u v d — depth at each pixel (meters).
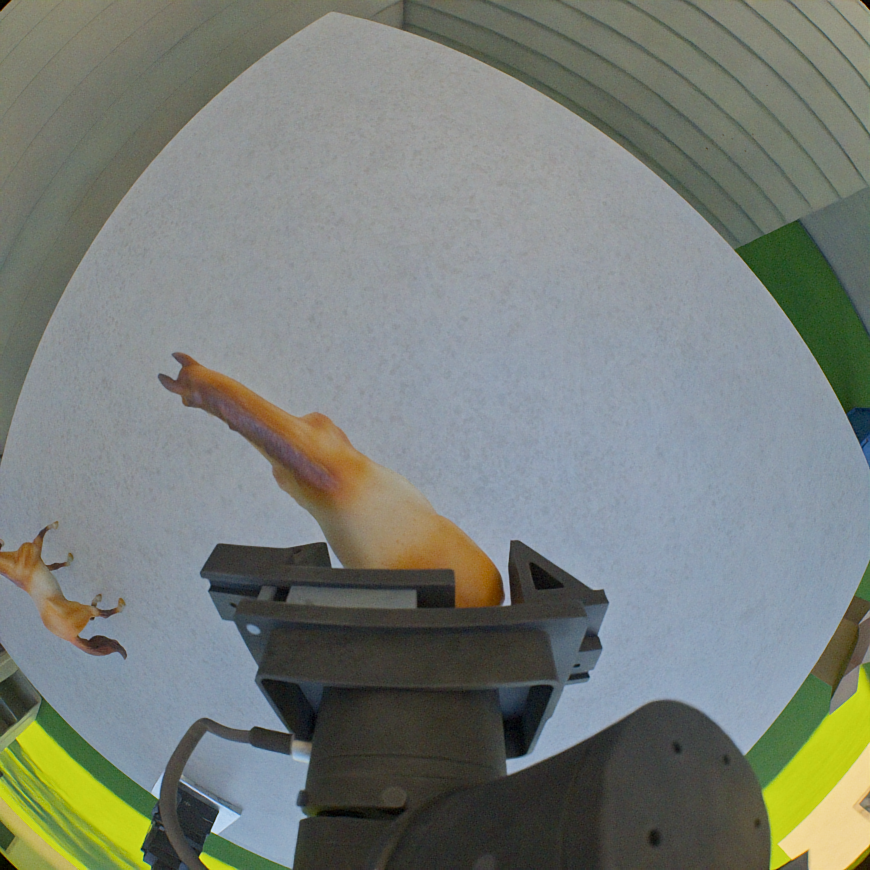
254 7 0.445
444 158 0.402
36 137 0.276
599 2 0.485
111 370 0.387
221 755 0.410
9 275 0.419
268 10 0.481
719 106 0.573
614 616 0.431
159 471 0.396
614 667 0.435
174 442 0.396
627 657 0.435
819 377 0.444
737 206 0.827
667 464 0.428
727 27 0.328
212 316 0.394
